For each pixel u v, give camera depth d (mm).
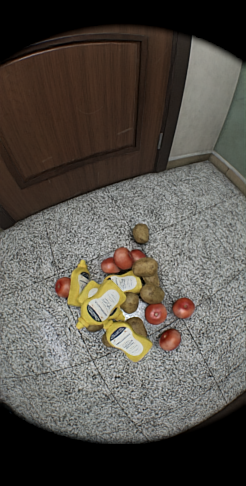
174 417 330
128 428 309
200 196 886
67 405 366
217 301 592
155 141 764
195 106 627
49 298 604
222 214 823
